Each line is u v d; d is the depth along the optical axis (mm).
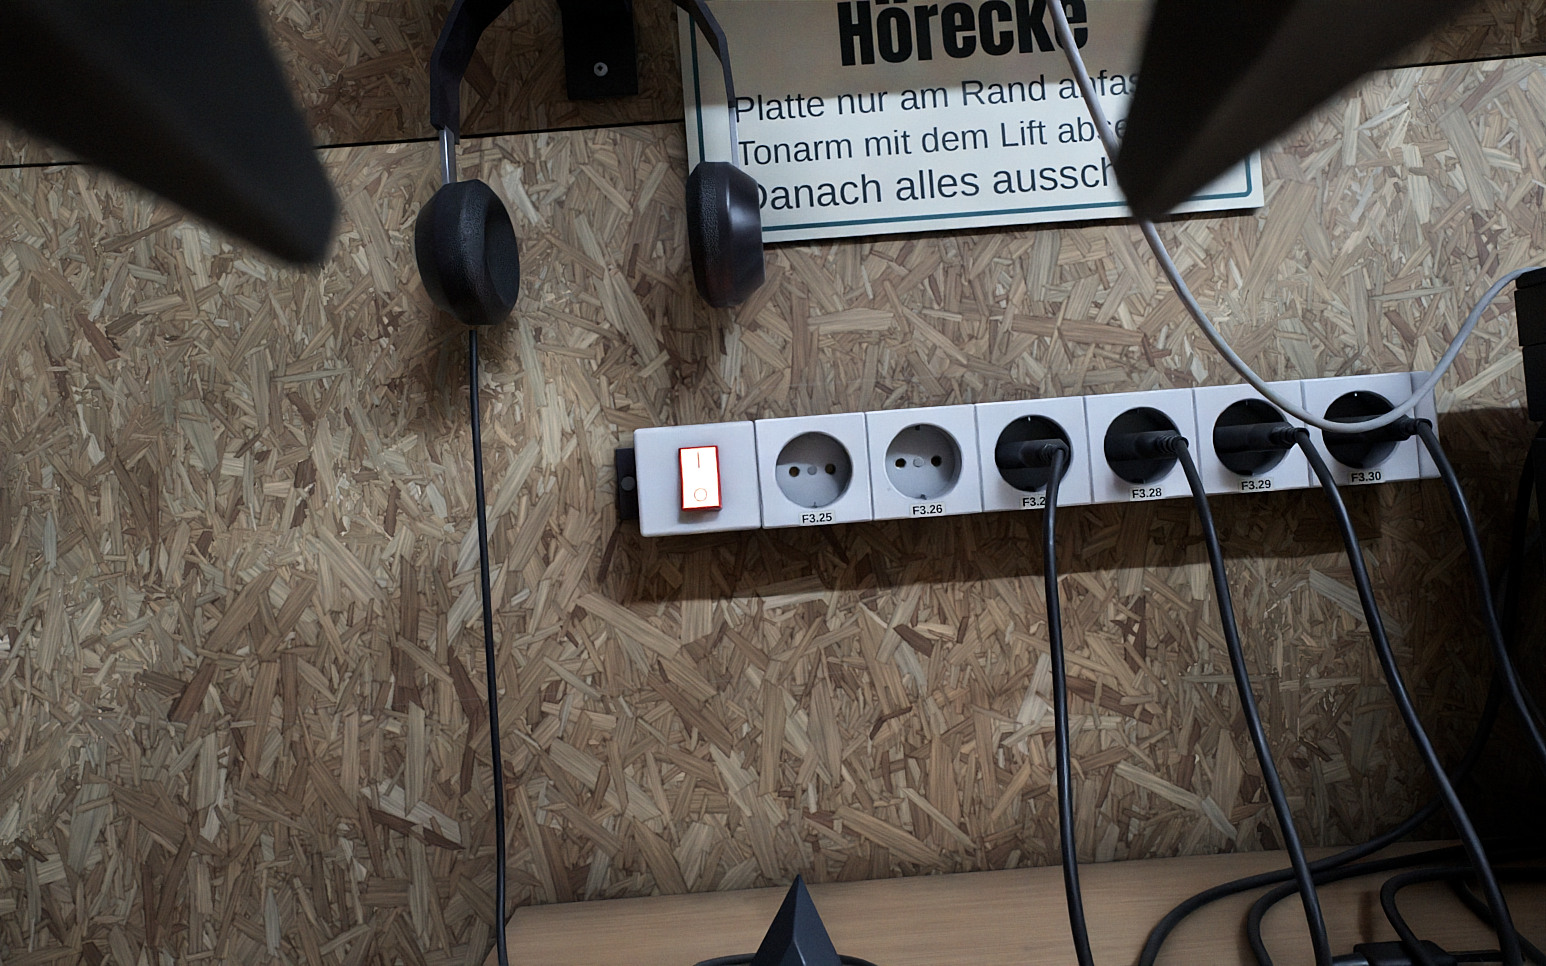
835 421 440
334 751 482
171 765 482
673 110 490
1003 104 485
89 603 484
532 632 484
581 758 482
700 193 404
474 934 480
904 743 482
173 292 489
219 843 481
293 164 56
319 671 483
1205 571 484
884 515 439
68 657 484
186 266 489
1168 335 487
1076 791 481
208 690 483
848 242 488
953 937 413
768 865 480
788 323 487
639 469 440
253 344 488
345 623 484
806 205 484
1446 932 392
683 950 420
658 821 481
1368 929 397
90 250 489
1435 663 482
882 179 484
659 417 486
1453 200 488
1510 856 449
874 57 486
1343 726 481
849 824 481
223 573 485
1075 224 488
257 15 53
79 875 481
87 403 487
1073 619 483
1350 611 483
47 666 484
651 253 488
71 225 489
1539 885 426
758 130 485
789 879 480
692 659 483
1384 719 481
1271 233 488
